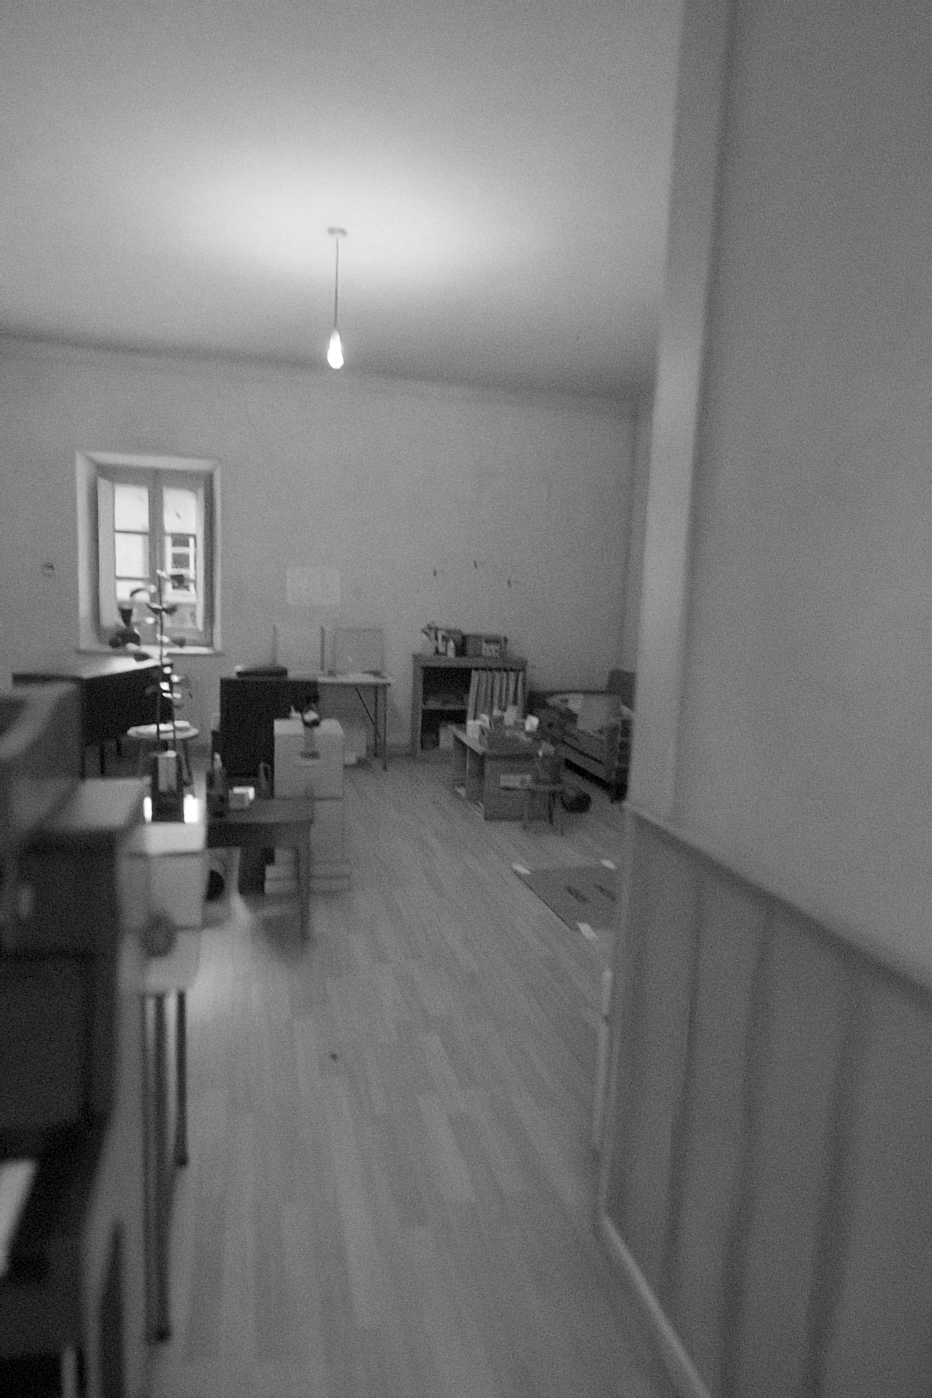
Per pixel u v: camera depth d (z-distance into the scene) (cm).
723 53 146.0
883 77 110.7
